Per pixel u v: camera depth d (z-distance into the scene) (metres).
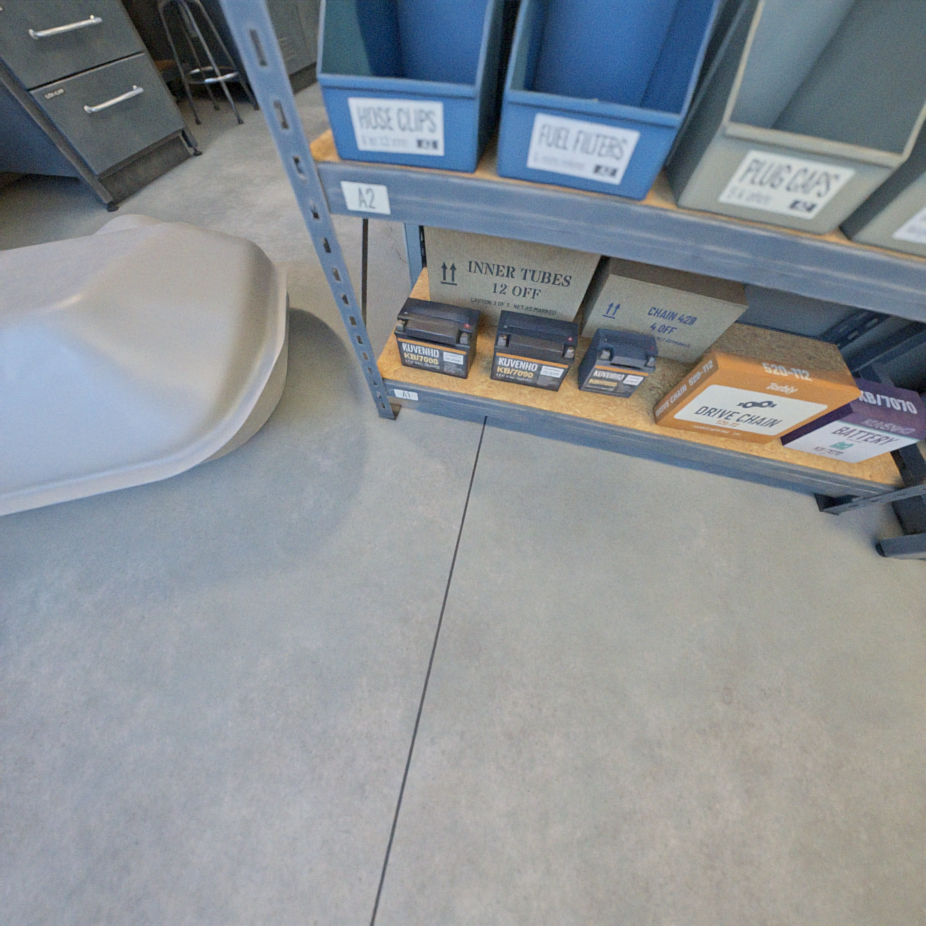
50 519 0.569
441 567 0.559
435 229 0.504
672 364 0.635
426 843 0.390
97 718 0.433
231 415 0.442
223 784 0.408
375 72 0.299
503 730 0.451
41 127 0.883
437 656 0.495
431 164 0.270
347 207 0.308
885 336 0.677
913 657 0.504
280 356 0.542
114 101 0.995
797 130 0.290
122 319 0.351
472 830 0.398
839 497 0.627
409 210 0.299
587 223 0.275
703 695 0.476
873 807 0.412
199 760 0.419
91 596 0.510
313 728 0.444
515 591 0.544
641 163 0.236
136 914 0.344
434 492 0.625
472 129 0.243
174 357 0.383
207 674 0.468
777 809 0.411
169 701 0.449
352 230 1.067
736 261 0.271
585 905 0.366
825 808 0.412
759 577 0.564
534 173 0.261
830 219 0.237
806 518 0.622
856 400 0.453
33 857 0.360
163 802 0.395
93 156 1.005
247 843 0.381
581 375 0.585
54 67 0.862
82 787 0.396
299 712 0.452
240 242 0.507
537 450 0.676
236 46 1.509
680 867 0.383
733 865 0.384
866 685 0.484
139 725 0.433
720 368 0.416
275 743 0.433
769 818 0.407
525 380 0.575
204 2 1.383
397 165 0.277
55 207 1.134
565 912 0.362
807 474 0.534
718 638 0.515
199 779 0.409
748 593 0.551
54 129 0.910
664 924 0.358
